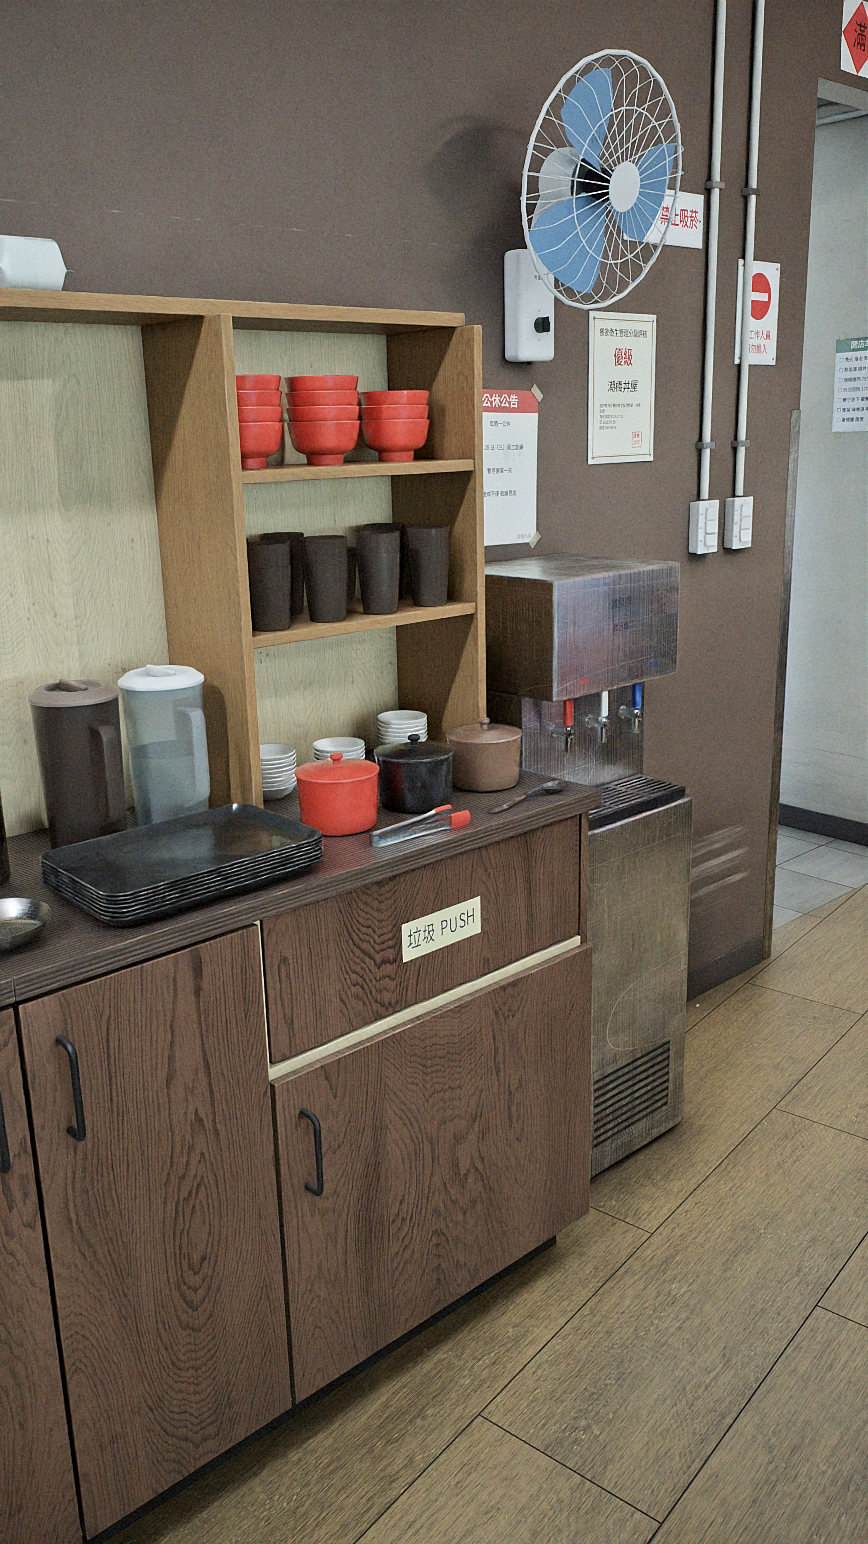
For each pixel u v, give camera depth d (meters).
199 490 1.792
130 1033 1.477
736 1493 1.736
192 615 1.878
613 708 2.404
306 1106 1.693
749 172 2.726
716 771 3.103
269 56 1.902
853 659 4.222
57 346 1.746
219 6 1.832
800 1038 3.002
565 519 2.552
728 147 2.678
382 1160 1.816
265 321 1.806
